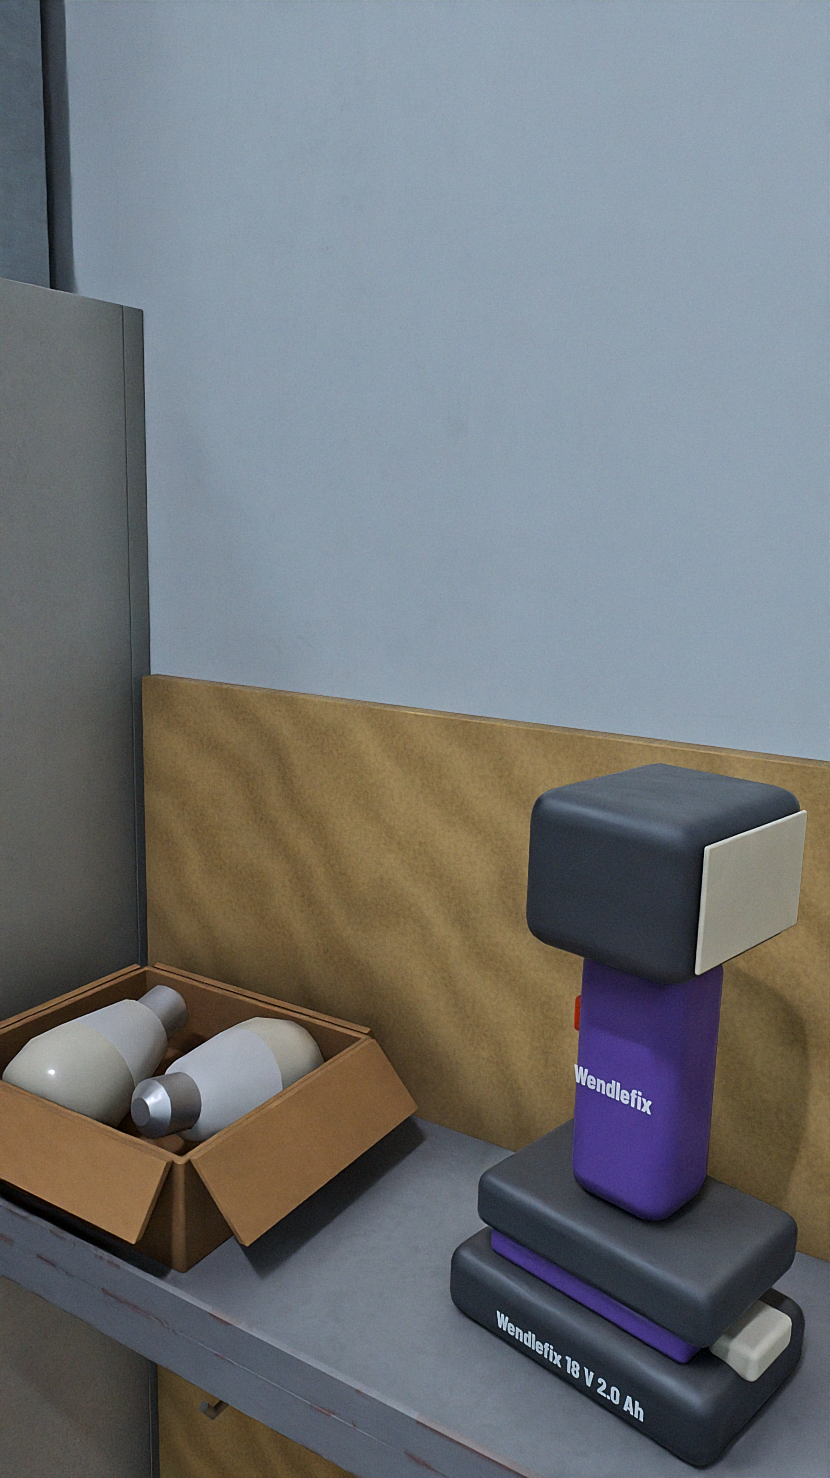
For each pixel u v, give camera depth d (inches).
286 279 22.24
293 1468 26.38
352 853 22.65
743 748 18.80
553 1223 15.71
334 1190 20.24
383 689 22.50
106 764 25.07
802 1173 18.64
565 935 14.55
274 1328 16.79
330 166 21.32
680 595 18.97
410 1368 16.07
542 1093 21.11
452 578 21.27
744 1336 14.86
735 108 17.34
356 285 21.41
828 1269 18.43
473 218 19.93
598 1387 15.25
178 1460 28.64
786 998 18.33
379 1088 21.03
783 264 17.31
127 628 25.09
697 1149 15.55
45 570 23.00
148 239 23.96
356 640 22.67
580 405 19.40
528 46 18.93
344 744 22.34
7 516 22.06
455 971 21.75
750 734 18.70
